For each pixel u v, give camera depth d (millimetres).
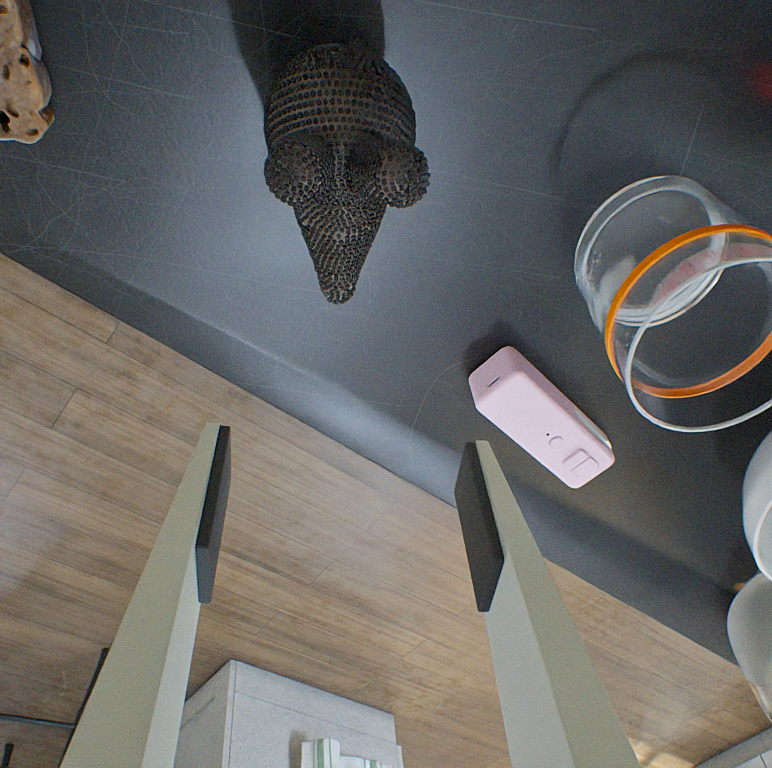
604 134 327
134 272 347
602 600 2104
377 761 2119
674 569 545
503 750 2652
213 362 384
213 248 343
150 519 1705
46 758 2360
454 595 2016
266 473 1648
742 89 320
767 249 274
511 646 112
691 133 331
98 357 1407
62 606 1876
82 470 1587
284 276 356
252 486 1670
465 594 2019
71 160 311
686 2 295
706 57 310
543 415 397
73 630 1945
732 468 479
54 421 1495
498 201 342
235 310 366
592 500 485
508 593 115
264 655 2110
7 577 1784
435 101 310
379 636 2107
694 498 495
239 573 1863
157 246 340
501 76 307
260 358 386
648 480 478
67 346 1384
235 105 303
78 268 343
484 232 352
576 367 411
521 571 112
